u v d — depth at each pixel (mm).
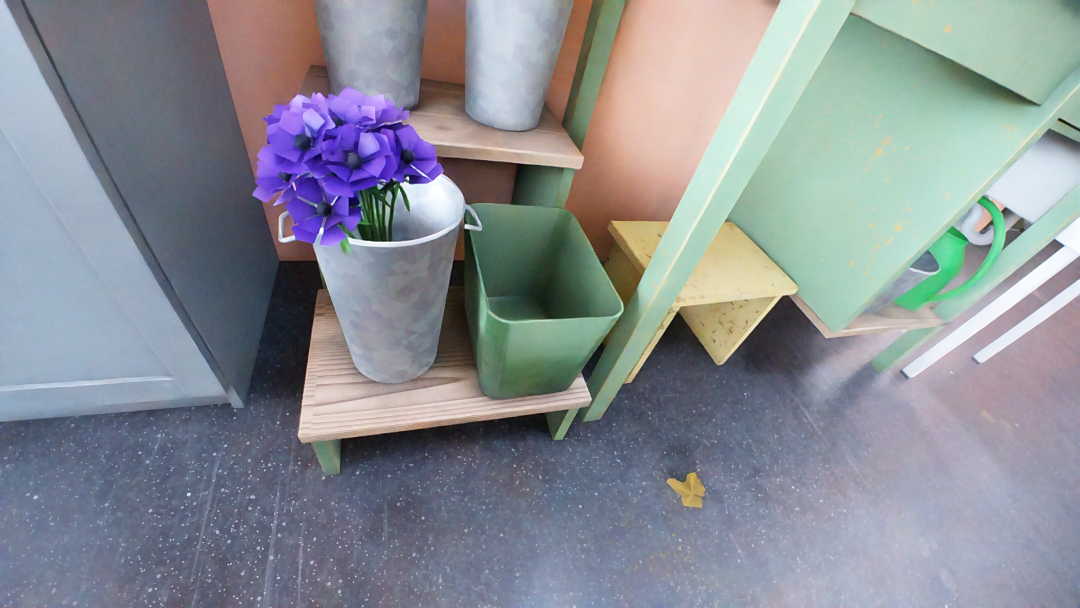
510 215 658
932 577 759
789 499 815
